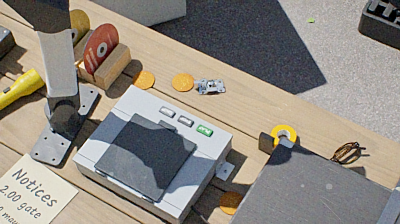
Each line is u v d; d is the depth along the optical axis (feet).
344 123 4.535
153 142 4.258
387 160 4.370
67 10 3.480
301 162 3.827
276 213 3.659
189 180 4.131
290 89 7.640
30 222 4.206
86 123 4.602
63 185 4.339
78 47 4.762
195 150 4.246
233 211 4.195
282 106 4.627
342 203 3.679
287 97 4.667
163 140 4.264
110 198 4.284
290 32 8.099
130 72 4.830
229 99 4.673
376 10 8.159
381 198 3.688
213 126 4.340
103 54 4.689
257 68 7.819
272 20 8.212
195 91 4.720
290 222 3.628
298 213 3.655
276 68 7.810
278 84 7.684
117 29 5.056
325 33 8.073
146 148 4.236
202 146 4.261
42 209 4.252
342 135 4.484
